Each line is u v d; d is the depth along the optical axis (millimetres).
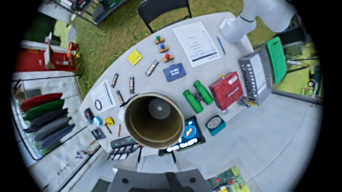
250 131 351
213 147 479
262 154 171
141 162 677
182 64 456
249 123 408
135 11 937
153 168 550
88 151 619
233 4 674
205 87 475
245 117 484
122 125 573
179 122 352
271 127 223
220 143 470
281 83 905
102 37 1074
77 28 957
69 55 893
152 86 495
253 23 146
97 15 734
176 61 455
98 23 922
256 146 236
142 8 350
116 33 1060
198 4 828
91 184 371
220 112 501
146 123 454
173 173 58
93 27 996
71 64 953
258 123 336
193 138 396
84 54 1151
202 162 416
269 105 334
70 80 1087
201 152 504
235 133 445
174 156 115
